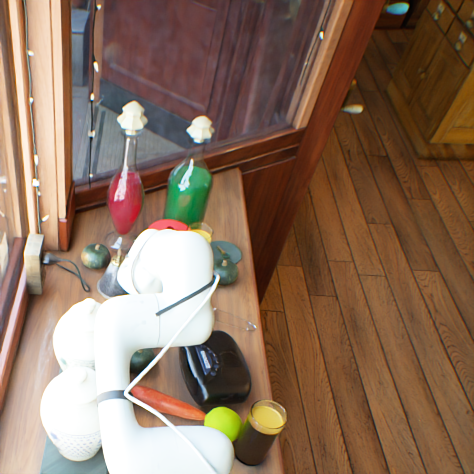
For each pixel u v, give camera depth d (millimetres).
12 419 1055
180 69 3272
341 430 2200
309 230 3034
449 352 2487
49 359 1156
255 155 1672
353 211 3153
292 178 1829
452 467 2116
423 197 3248
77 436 841
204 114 3322
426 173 3408
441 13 3468
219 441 701
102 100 3841
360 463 2108
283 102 1893
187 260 730
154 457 686
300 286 2741
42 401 870
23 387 1106
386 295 2714
